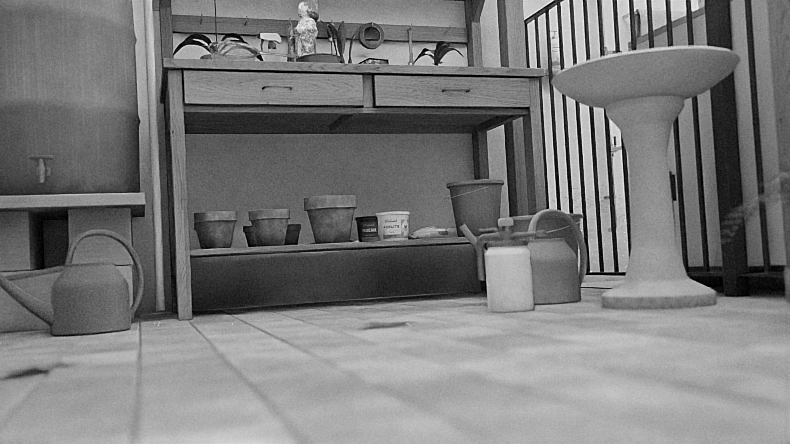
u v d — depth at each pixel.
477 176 3.571
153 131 2.870
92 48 2.608
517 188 3.452
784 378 0.952
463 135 3.611
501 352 1.332
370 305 2.911
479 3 3.516
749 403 0.826
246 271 3.273
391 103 2.884
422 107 3.033
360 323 2.099
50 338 2.184
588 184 3.795
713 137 2.423
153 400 1.032
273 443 0.742
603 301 2.188
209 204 3.243
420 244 2.910
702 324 1.619
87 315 2.240
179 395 1.060
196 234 3.220
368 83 2.885
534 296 2.445
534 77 3.086
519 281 2.191
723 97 2.385
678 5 4.015
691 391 0.896
